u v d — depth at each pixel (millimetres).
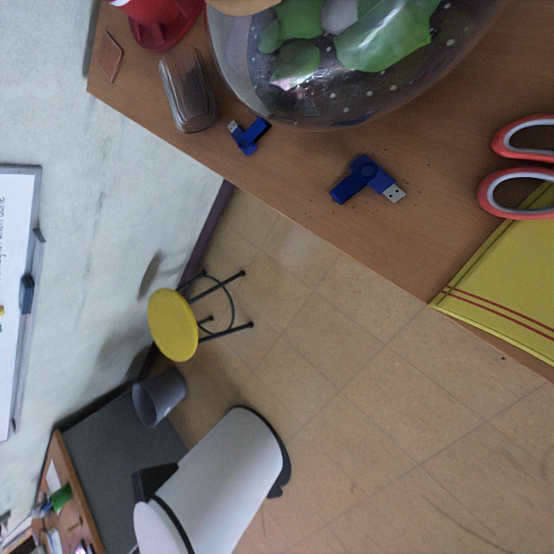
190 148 443
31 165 747
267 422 1435
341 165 291
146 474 1146
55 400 1515
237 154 381
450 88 229
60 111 720
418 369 980
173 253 1469
